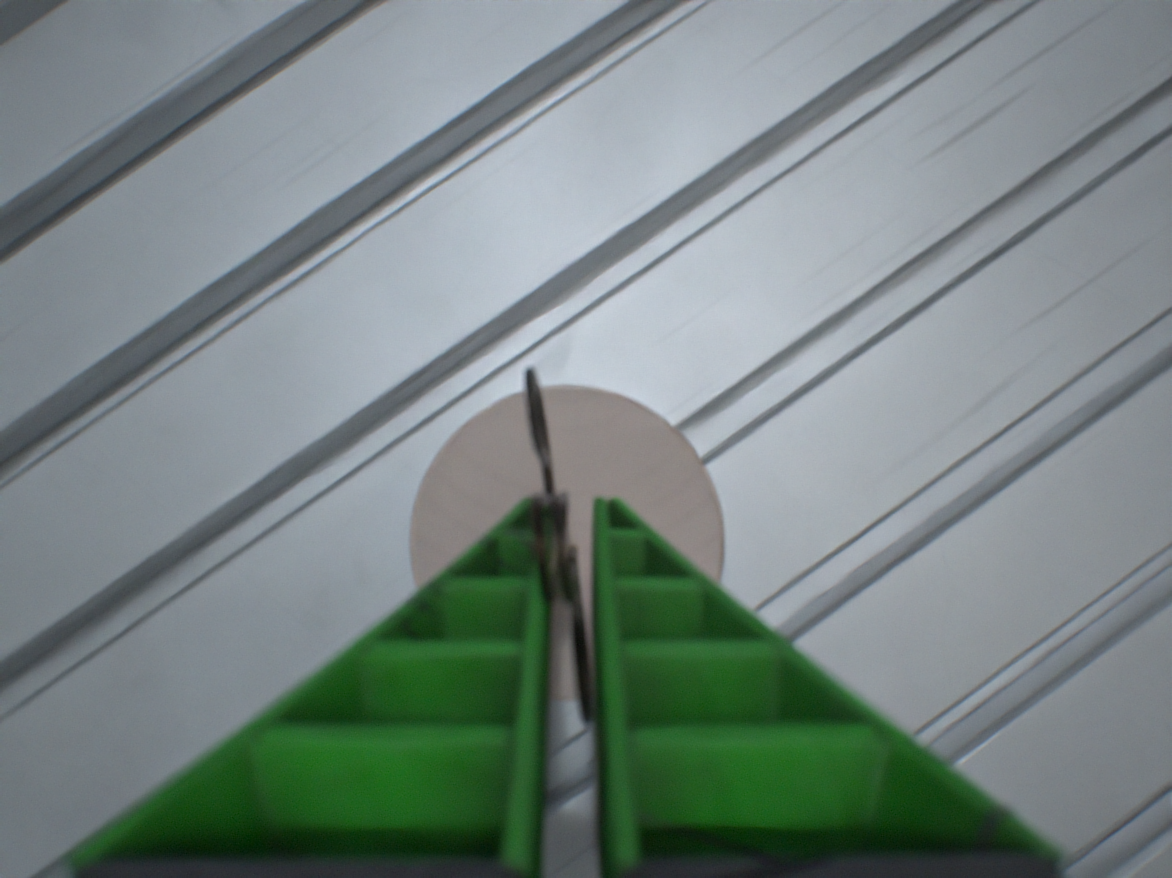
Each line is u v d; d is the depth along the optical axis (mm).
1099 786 173
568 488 153
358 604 174
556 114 179
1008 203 191
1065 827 173
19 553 174
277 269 187
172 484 175
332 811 75
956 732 182
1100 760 174
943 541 176
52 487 175
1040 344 178
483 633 99
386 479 175
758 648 85
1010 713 175
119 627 185
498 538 109
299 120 179
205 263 177
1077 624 187
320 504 175
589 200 178
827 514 176
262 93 179
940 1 181
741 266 178
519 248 178
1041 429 189
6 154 178
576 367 177
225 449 175
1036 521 176
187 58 179
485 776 74
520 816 63
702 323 177
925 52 193
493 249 178
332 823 76
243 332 176
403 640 91
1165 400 177
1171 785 185
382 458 175
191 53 179
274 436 175
